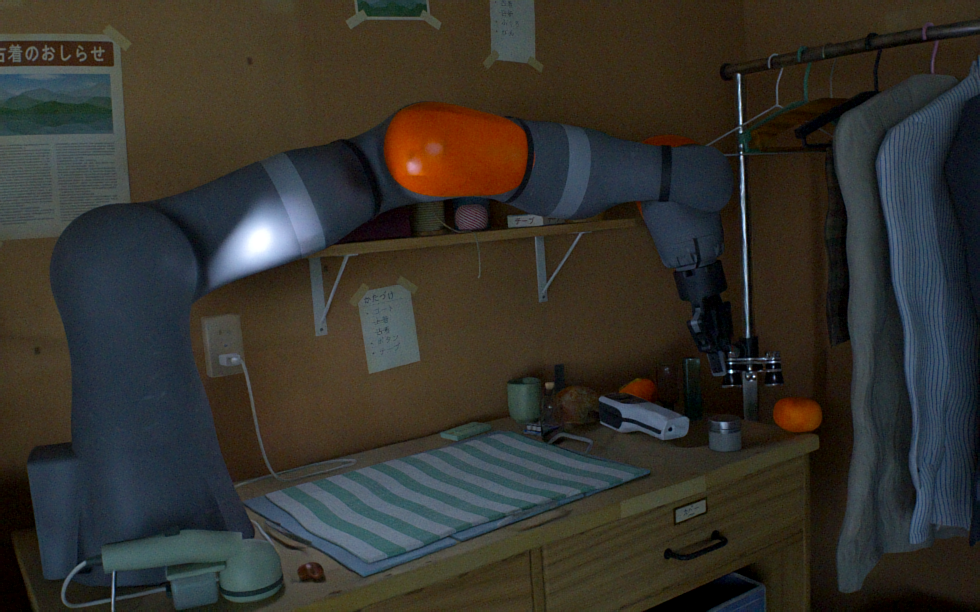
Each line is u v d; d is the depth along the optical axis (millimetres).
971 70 1276
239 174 1070
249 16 1370
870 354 1311
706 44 1958
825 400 1972
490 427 1573
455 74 1590
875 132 1293
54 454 1019
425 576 993
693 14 1929
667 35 1887
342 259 1485
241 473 1407
